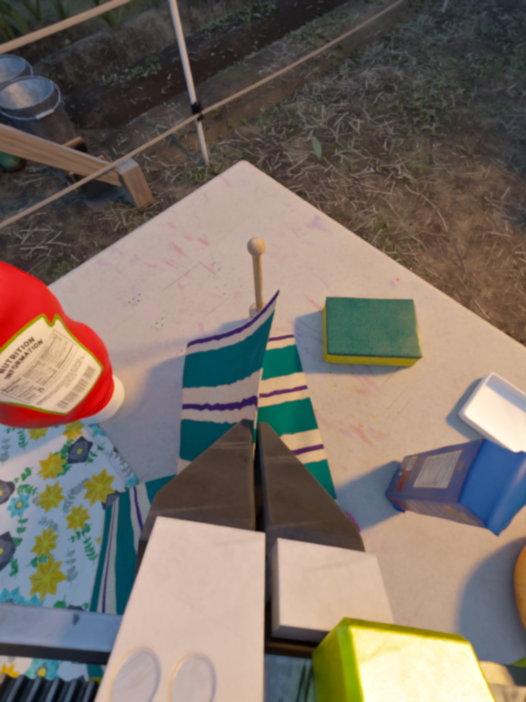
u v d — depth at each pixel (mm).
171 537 58
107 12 1885
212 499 79
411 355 250
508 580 207
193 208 359
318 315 295
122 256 332
